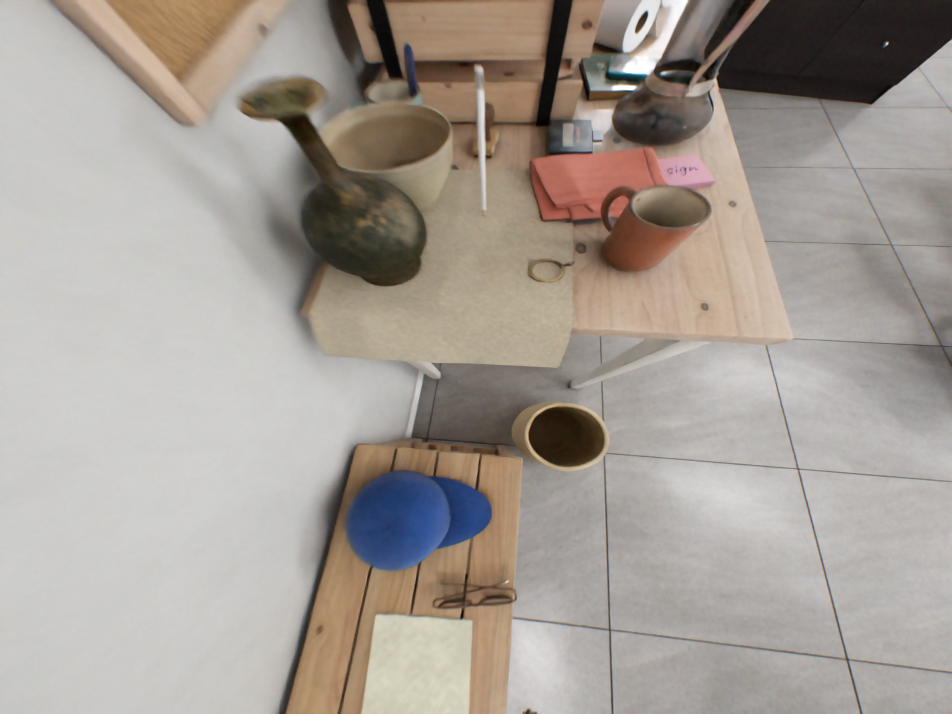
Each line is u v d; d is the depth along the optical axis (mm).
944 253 1199
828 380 1030
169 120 235
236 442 330
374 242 286
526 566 869
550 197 418
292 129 210
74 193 189
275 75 330
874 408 989
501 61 570
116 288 214
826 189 1354
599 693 760
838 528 868
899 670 750
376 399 712
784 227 1285
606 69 534
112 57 197
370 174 330
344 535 537
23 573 184
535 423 1012
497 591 495
